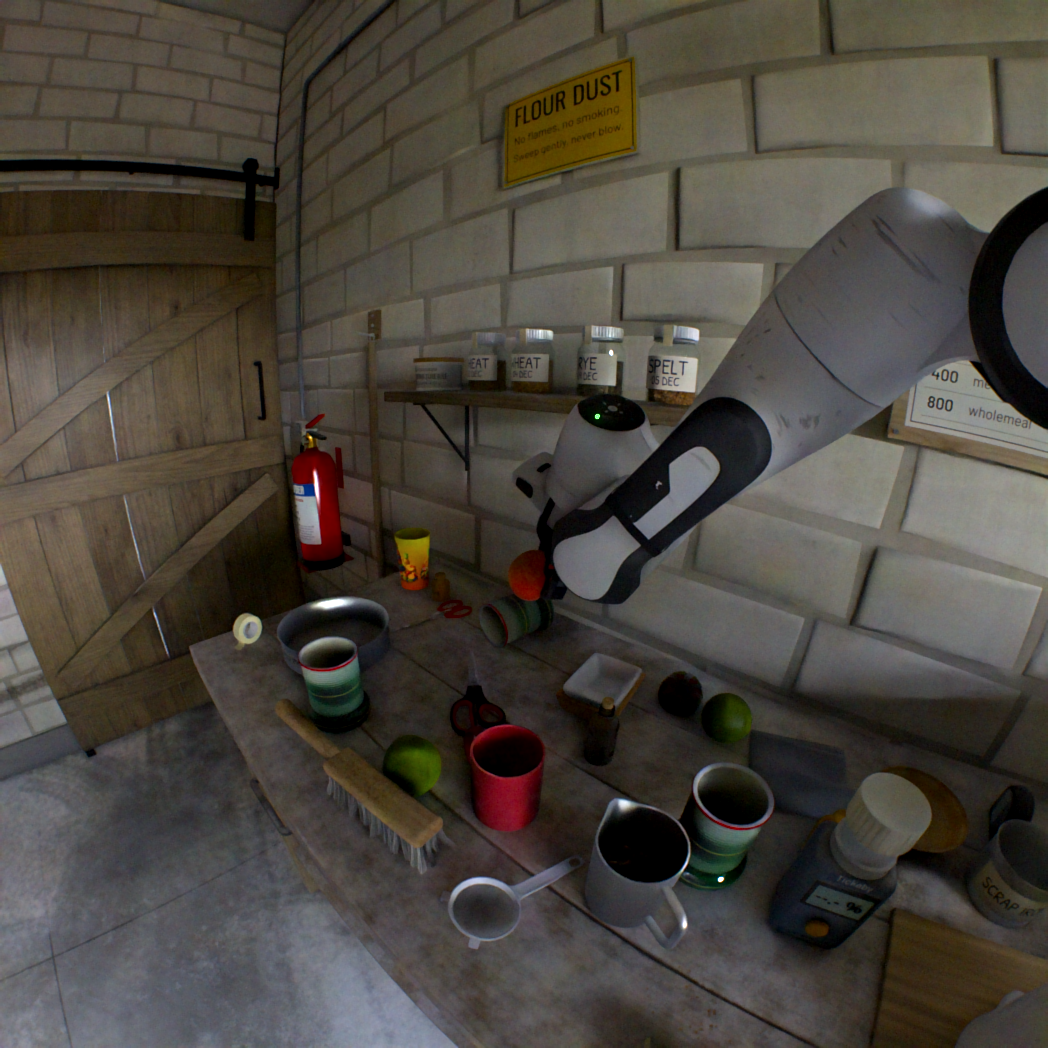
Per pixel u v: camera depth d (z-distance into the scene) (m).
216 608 1.697
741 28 0.385
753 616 0.659
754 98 0.426
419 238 0.953
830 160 0.399
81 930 0.724
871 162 0.365
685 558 0.725
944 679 0.459
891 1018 0.192
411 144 0.883
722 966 0.288
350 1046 0.650
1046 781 0.346
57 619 1.207
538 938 0.333
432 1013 0.614
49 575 1.165
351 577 1.600
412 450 1.155
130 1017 0.569
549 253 0.738
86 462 1.198
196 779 1.348
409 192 0.931
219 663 0.714
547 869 0.397
